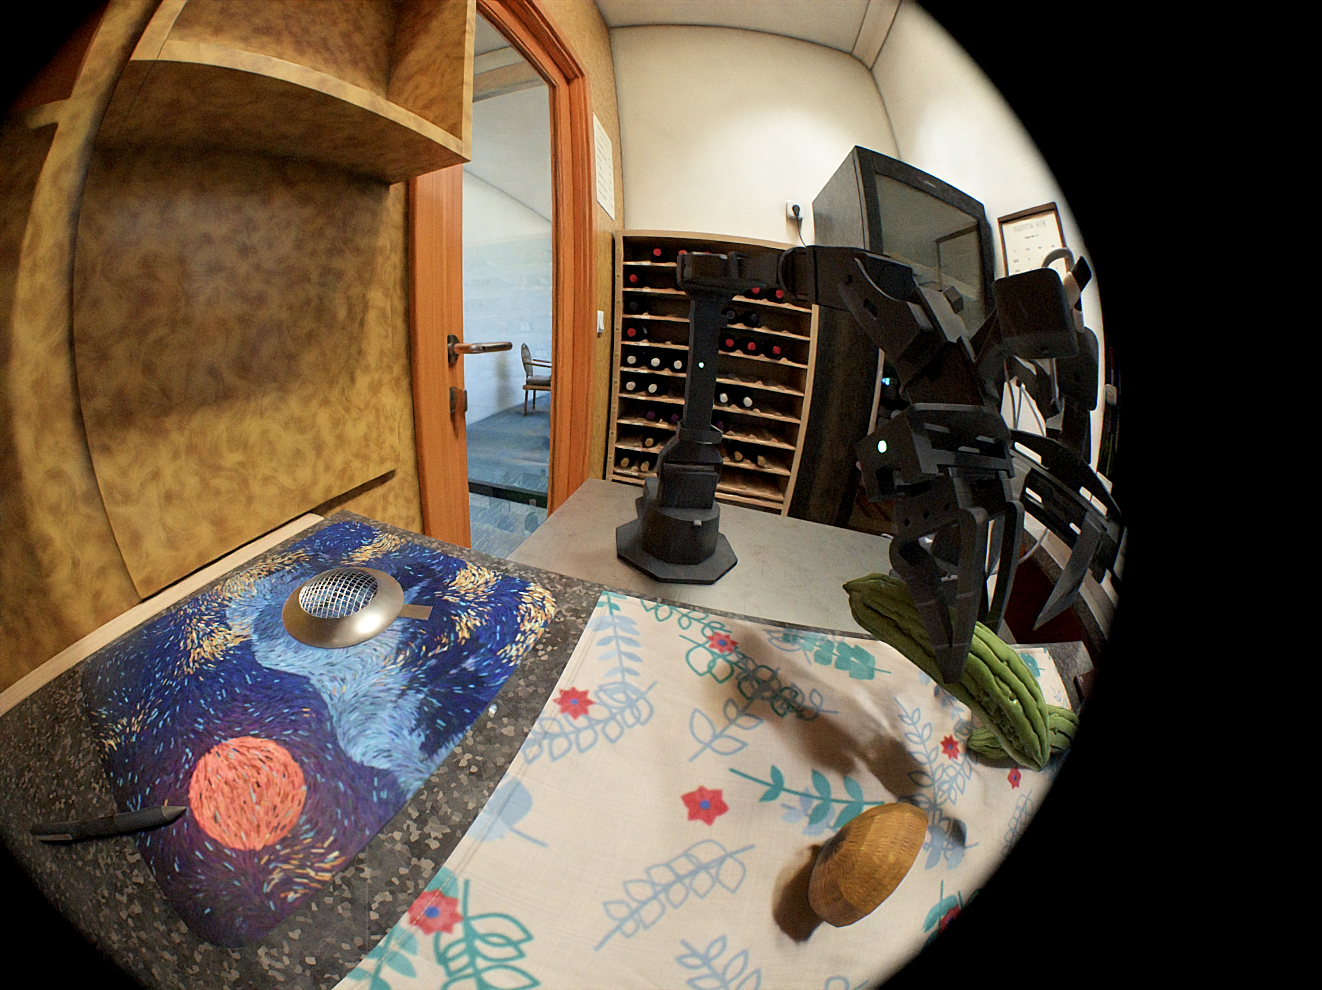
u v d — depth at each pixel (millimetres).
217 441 285
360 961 54
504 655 221
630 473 1700
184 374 243
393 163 324
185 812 90
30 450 124
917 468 84
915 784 73
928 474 83
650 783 137
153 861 55
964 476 80
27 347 105
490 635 237
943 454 84
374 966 53
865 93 598
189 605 233
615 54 1174
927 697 119
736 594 486
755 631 223
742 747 144
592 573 558
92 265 136
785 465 1452
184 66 71
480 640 233
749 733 151
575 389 1294
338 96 178
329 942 59
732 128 1132
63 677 122
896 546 111
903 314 106
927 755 84
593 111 1022
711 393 505
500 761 155
